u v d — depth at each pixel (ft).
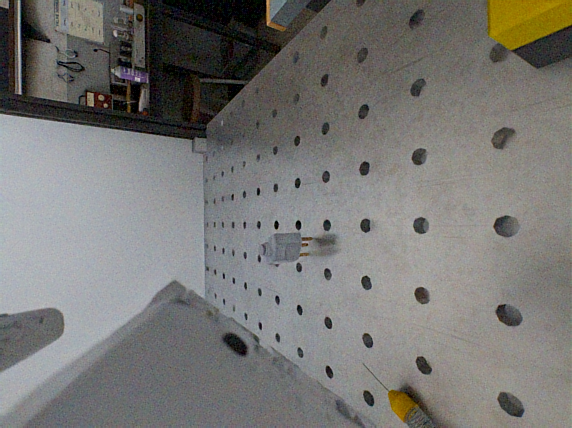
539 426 0.489
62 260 1.729
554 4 0.341
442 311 0.630
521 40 0.406
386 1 0.750
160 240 2.019
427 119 0.656
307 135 1.050
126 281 1.905
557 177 0.467
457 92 0.600
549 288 0.477
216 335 0.174
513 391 0.520
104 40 6.296
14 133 1.625
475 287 0.573
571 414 0.455
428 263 0.656
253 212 1.443
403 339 0.713
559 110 0.465
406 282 0.705
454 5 0.604
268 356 0.230
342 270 0.897
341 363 0.904
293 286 1.135
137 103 6.478
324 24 0.964
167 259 2.042
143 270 1.959
